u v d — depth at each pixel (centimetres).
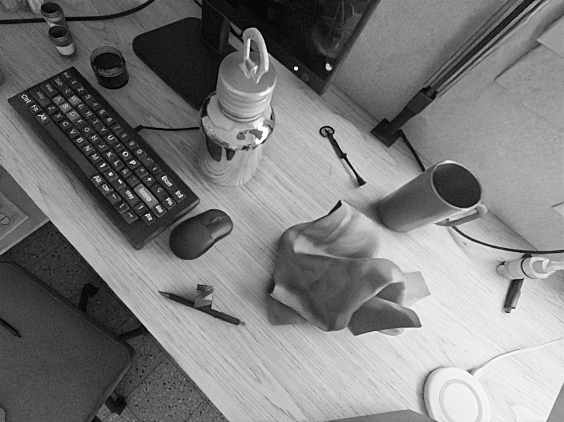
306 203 39.7
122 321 101.7
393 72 39.9
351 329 29.5
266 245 37.1
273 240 37.5
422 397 33.4
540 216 38.7
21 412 51.3
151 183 35.5
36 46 43.1
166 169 37.1
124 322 101.7
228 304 34.2
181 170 39.2
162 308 33.3
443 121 39.5
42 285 60.1
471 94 35.2
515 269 37.4
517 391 34.8
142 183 36.1
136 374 97.0
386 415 31.5
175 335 32.5
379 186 42.0
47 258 105.7
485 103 34.8
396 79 40.3
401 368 34.1
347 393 32.6
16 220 96.1
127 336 92.0
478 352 35.8
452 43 33.2
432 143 42.6
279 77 46.5
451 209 30.9
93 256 34.3
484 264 39.8
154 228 34.4
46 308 57.8
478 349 35.9
